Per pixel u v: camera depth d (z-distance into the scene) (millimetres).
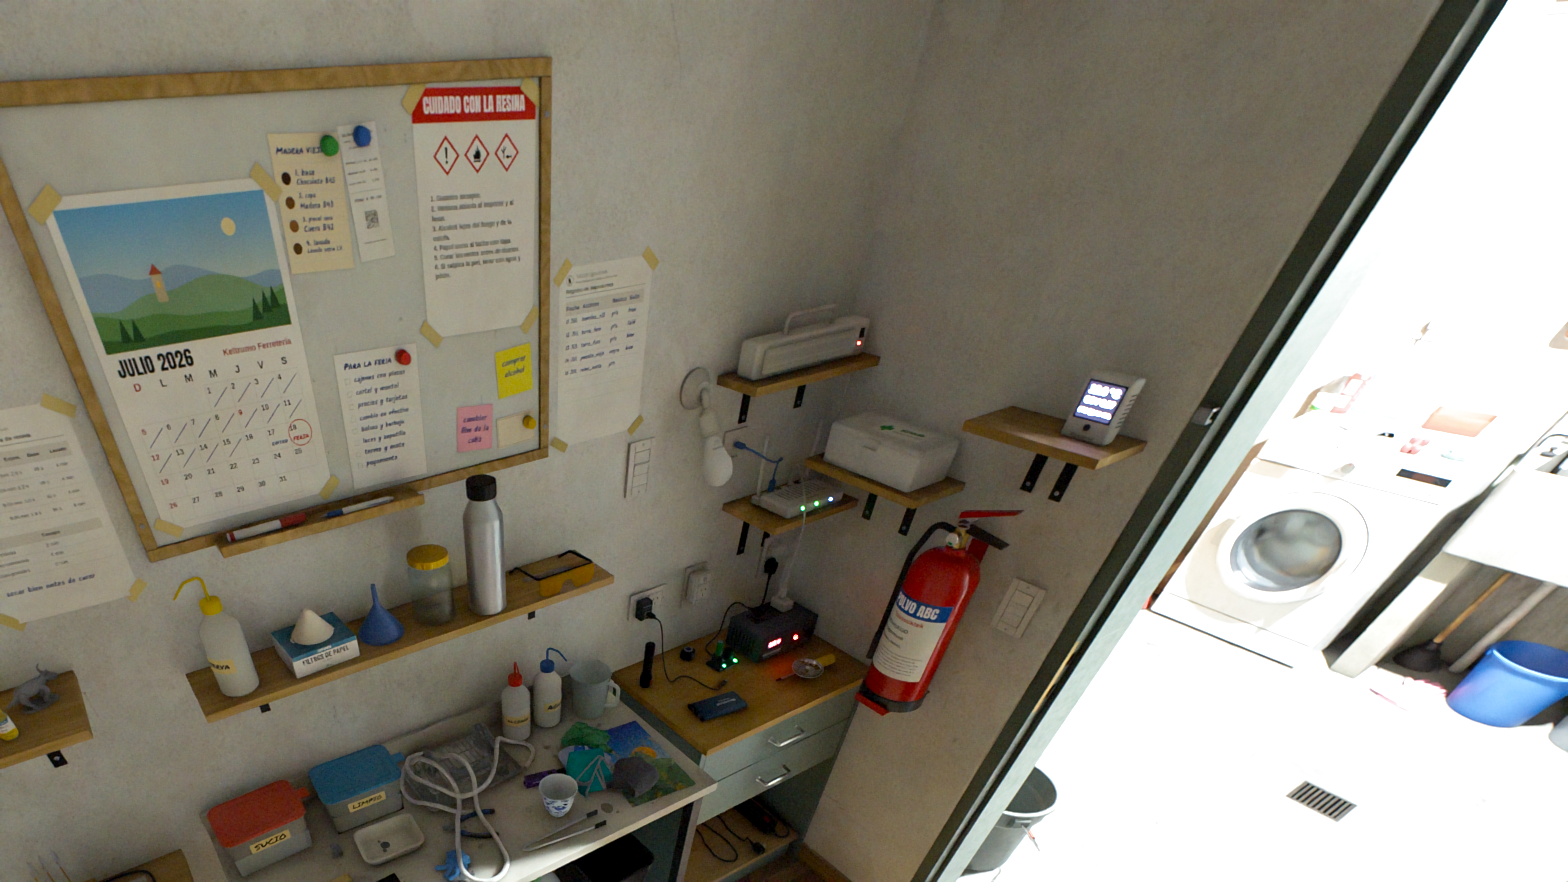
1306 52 976
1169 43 1077
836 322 1555
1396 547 2751
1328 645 3261
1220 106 1058
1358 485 2774
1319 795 2661
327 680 1333
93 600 1191
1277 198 1045
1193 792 2657
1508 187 2591
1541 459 2551
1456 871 2360
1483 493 2891
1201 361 1179
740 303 1474
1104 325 1266
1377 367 2998
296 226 1017
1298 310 1098
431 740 1754
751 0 1145
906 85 1367
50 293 927
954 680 1767
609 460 1547
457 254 1143
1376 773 2687
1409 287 2854
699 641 2065
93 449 1067
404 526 1398
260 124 934
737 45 1175
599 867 2243
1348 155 980
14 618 1150
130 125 876
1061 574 1475
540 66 1044
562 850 1528
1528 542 2536
